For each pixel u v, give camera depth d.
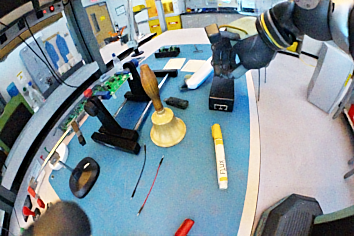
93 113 0.202
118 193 0.203
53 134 0.350
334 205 0.394
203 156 0.237
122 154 0.264
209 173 0.212
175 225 0.158
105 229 0.151
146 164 0.241
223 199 0.177
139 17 3.394
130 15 0.546
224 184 0.182
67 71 0.556
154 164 0.239
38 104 0.502
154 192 0.201
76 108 0.410
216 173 0.210
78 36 0.477
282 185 0.753
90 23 2.769
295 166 0.816
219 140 0.236
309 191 0.619
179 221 0.163
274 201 0.691
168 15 2.727
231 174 0.203
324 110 1.079
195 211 0.171
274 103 1.359
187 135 0.275
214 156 0.233
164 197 0.194
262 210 0.676
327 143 0.817
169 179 0.215
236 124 0.274
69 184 0.201
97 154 0.270
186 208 0.177
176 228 0.155
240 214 0.154
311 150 0.851
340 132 0.813
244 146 0.235
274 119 1.204
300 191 0.657
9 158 0.184
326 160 0.714
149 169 0.233
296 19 0.074
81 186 0.197
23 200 0.148
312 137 0.934
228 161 0.221
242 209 0.158
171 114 0.248
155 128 0.255
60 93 0.415
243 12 2.204
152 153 0.257
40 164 0.261
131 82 0.332
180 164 0.233
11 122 0.247
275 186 0.768
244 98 0.326
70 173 0.236
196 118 0.304
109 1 2.988
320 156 0.770
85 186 0.201
